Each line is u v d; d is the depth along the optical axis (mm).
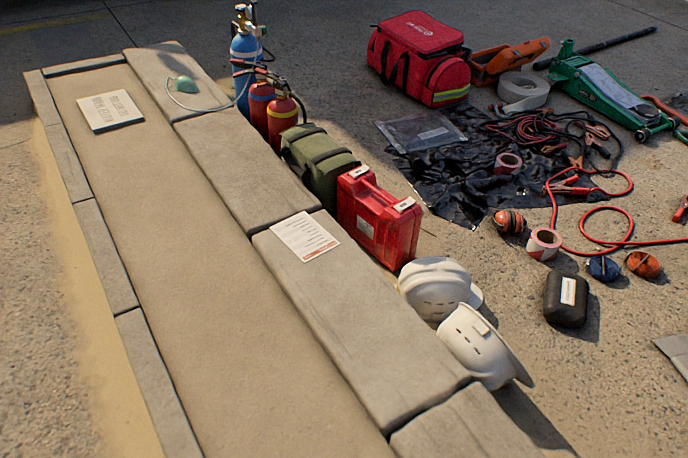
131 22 3477
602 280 1897
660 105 2835
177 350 1468
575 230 2102
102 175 2042
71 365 1585
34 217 2059
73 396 1511
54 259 1899
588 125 2651
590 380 1602
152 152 2162
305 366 1446
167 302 1594
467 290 1729
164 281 1653
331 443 1290
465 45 3377
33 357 1601
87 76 2619
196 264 1712
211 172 2019
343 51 3256
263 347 1487
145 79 2548
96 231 1777
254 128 2264
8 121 2555
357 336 1477
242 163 2065
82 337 1659
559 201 2234
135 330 1490
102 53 3128
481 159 2439
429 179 2320
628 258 1964
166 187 1999
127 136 2241
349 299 1574
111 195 1950
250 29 2155
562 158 2471
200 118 2300
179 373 1416
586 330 1740
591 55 3322
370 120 2669
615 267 1909
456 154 2452
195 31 3405
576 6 3951
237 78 2330
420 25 2802
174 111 2331
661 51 3396
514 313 1783
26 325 1686
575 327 1724
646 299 1848
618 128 2685
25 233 1993
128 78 2624
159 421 1295
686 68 3222
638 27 3682
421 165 2385
